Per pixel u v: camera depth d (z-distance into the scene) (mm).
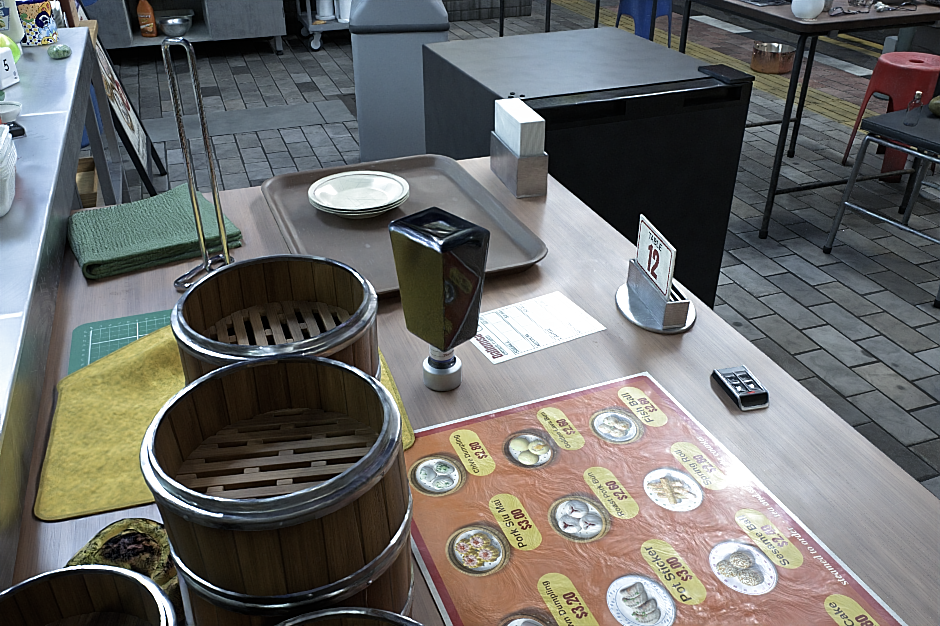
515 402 819
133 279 1046
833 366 2220
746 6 2688
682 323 926
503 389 838
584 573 631
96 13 4743
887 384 2149
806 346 2307
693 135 1621
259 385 475
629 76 1641
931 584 621
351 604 413
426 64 1892
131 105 3272
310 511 372
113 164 2668
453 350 829
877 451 753
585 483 717
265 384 476
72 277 1051
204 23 5394
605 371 865
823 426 785
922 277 2651
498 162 1324
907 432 1978
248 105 4320
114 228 1132
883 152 3631
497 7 6181
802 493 706
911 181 3011
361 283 549
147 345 903
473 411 807
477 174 1354
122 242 1093
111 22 4792
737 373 840
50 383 851
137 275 1055
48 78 1580
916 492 707
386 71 3149
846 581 623
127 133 2902
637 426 784
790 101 2644
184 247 1092
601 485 714
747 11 2684
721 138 1650
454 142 1812
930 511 687
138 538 620
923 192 3259
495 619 595
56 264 1021
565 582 623
